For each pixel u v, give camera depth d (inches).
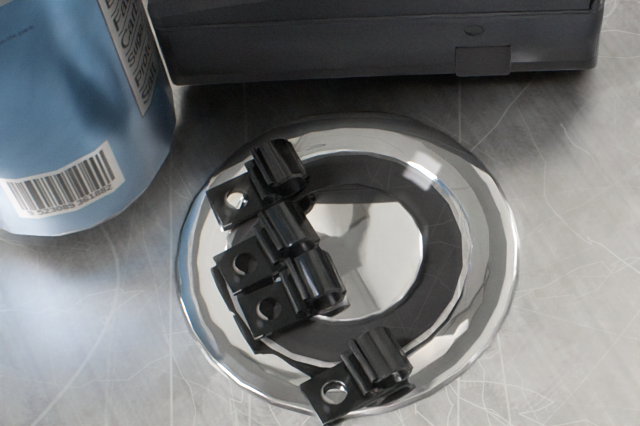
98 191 13.55
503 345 14.03
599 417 13.74
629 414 13.75
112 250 14.40
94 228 14.50
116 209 13.99
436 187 14.74
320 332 14.04
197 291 14.16
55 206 13.44
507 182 14.78
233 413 13.69
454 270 14.34
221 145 14.92
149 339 14.00
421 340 14.04
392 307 14.10
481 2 13.74
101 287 14.22
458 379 13.88
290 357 13.94
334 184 14.73
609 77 15.34
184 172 14.78
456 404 13.77
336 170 14.79
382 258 14.25
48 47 11.39
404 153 14.85
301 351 13.95
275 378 13.79
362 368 13.57
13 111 11.86
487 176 14.74
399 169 14.81
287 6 13.62
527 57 14.65
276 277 14.16
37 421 13.62
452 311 14.15
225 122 15.04
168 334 14.02
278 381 13.78
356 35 14.12
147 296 14.19
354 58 14.50
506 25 14.10
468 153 14.85
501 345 14.03
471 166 14.79
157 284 14.25
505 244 14.42
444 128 15.04
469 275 14.31
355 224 14.40
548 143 14.98
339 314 14.01
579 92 15.25
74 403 13.71
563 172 14.84
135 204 14.62
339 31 14.04
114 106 12.76
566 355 14.00
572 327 14.12
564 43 14.44
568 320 14.15
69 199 13.39
